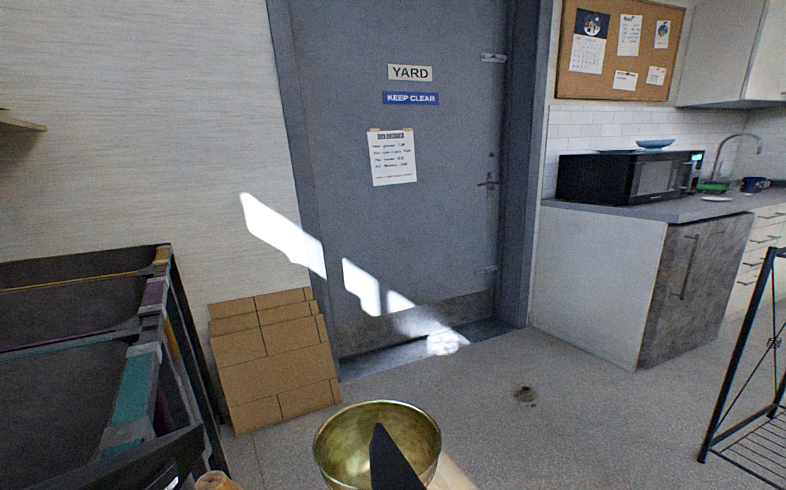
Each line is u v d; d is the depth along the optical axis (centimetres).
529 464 122.3
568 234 180.5
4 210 103.0
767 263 94.3
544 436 133.8
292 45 119.8
